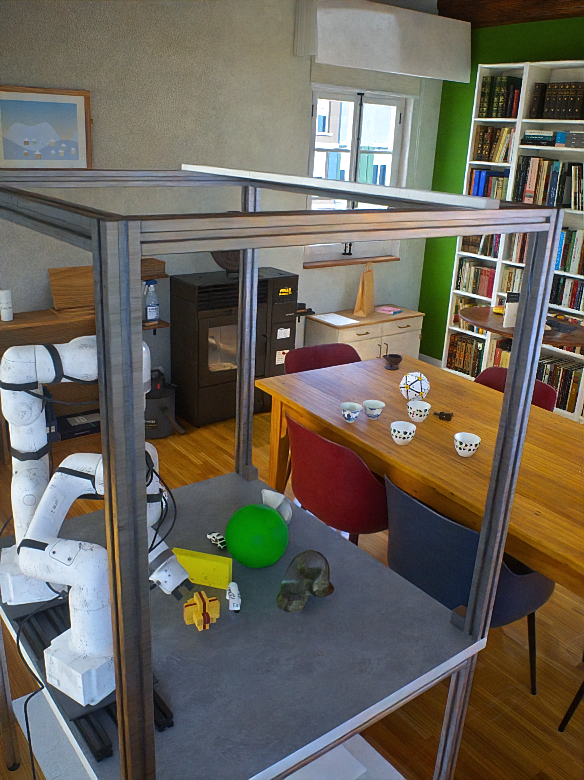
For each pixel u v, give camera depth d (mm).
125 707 941
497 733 2218
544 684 2436
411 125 5291
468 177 5023
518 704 2341
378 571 1745
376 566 1766
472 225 1076
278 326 4545
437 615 1589
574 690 2412
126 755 995
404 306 5865
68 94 3660
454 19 4832
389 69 4590
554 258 1237
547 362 4814
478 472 2322
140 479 835
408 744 2164
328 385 3077
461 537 1936
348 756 1616
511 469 1368
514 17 4670
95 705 1241
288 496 3662
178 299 4259
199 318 4149
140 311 767
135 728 955
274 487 3184
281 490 3210
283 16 4332
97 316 771
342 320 5094
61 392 4158
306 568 1691
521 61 4795
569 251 4514
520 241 4785
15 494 1448
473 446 2396
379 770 1801
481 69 4770
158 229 750
